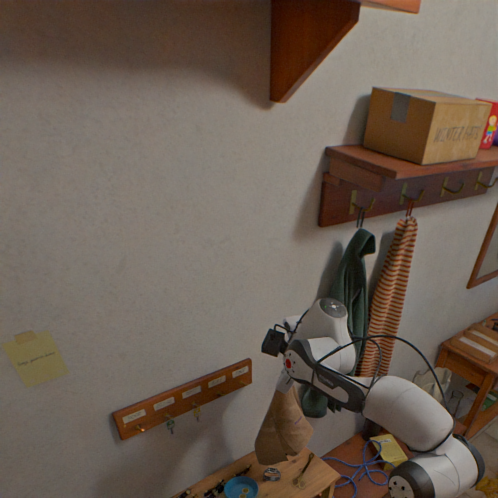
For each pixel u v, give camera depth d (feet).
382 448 7.055
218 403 4.538
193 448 4.668
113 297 3.070
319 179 3.787
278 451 4.557
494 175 5.926
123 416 3.670
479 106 3.650
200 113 2.782
